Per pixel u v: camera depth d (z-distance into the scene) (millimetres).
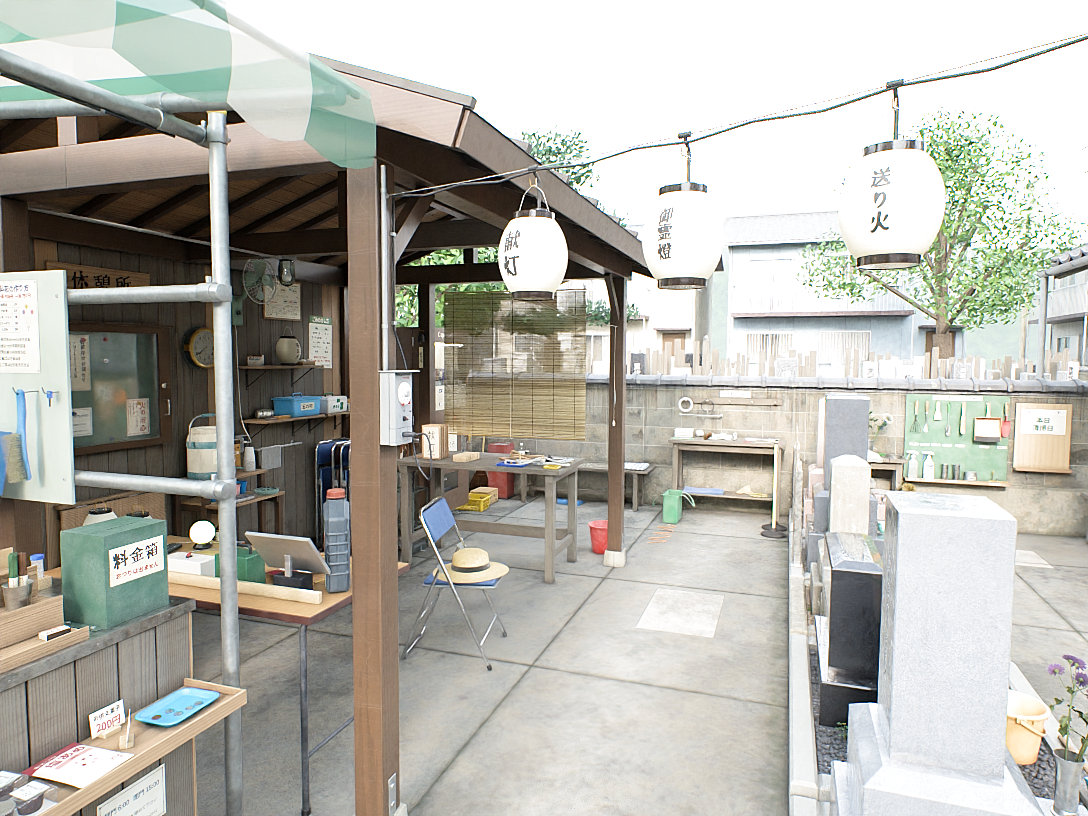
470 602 4515
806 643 3505
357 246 2104
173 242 4313
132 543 1935
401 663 3616
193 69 1296
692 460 7367
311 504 5704
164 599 2040
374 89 1945
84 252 3815
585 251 4177
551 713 3119
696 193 1487
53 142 3166
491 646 3834
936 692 1624
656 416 7465
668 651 3781
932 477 6525
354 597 2186
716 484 7289
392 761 2246
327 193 4471
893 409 6704
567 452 7822
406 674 3492
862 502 3969
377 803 2206
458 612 4338
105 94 1752
